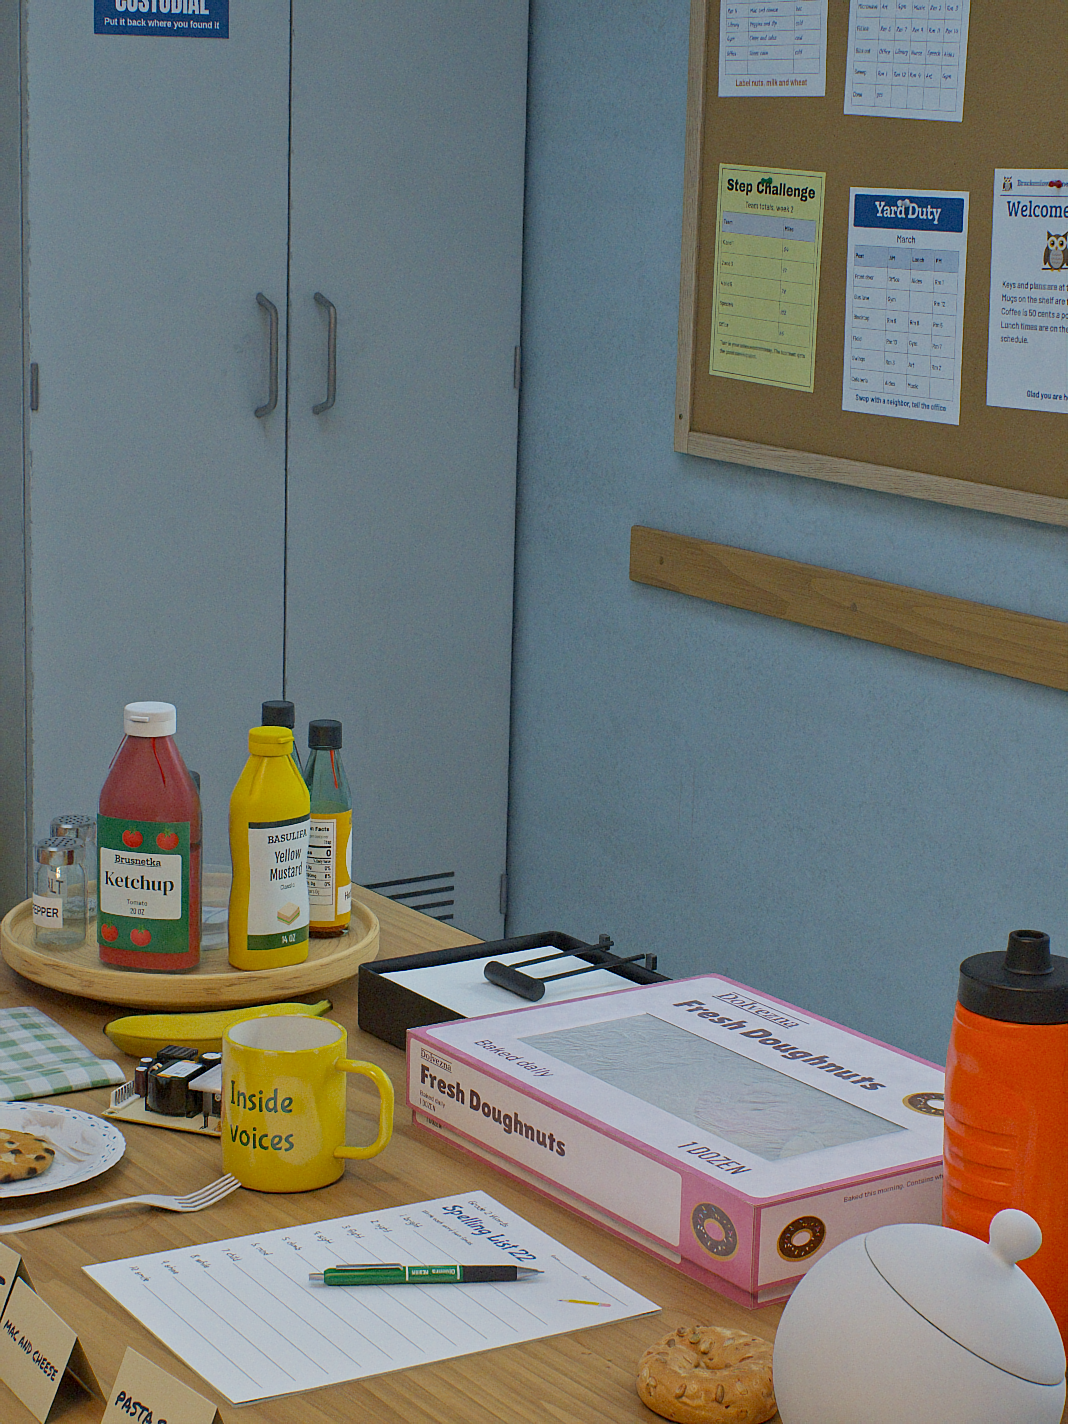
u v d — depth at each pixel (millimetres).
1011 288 3549
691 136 4006
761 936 4085
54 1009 2304
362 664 4334
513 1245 1862
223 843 4256
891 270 3717
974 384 3618
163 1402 1556
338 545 4273
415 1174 1982
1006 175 3538
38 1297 1651
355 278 4207
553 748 4450
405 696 4388
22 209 3923
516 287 4365
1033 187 3503
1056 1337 1519
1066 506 3500
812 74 3805
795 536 3943
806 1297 1525
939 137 3627
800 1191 1785
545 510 4407
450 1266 1801
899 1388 1472
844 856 3925
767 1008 2132
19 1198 1922
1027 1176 1634
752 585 4002
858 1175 1813
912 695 3785
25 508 3999
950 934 3770
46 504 3998
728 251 3976
